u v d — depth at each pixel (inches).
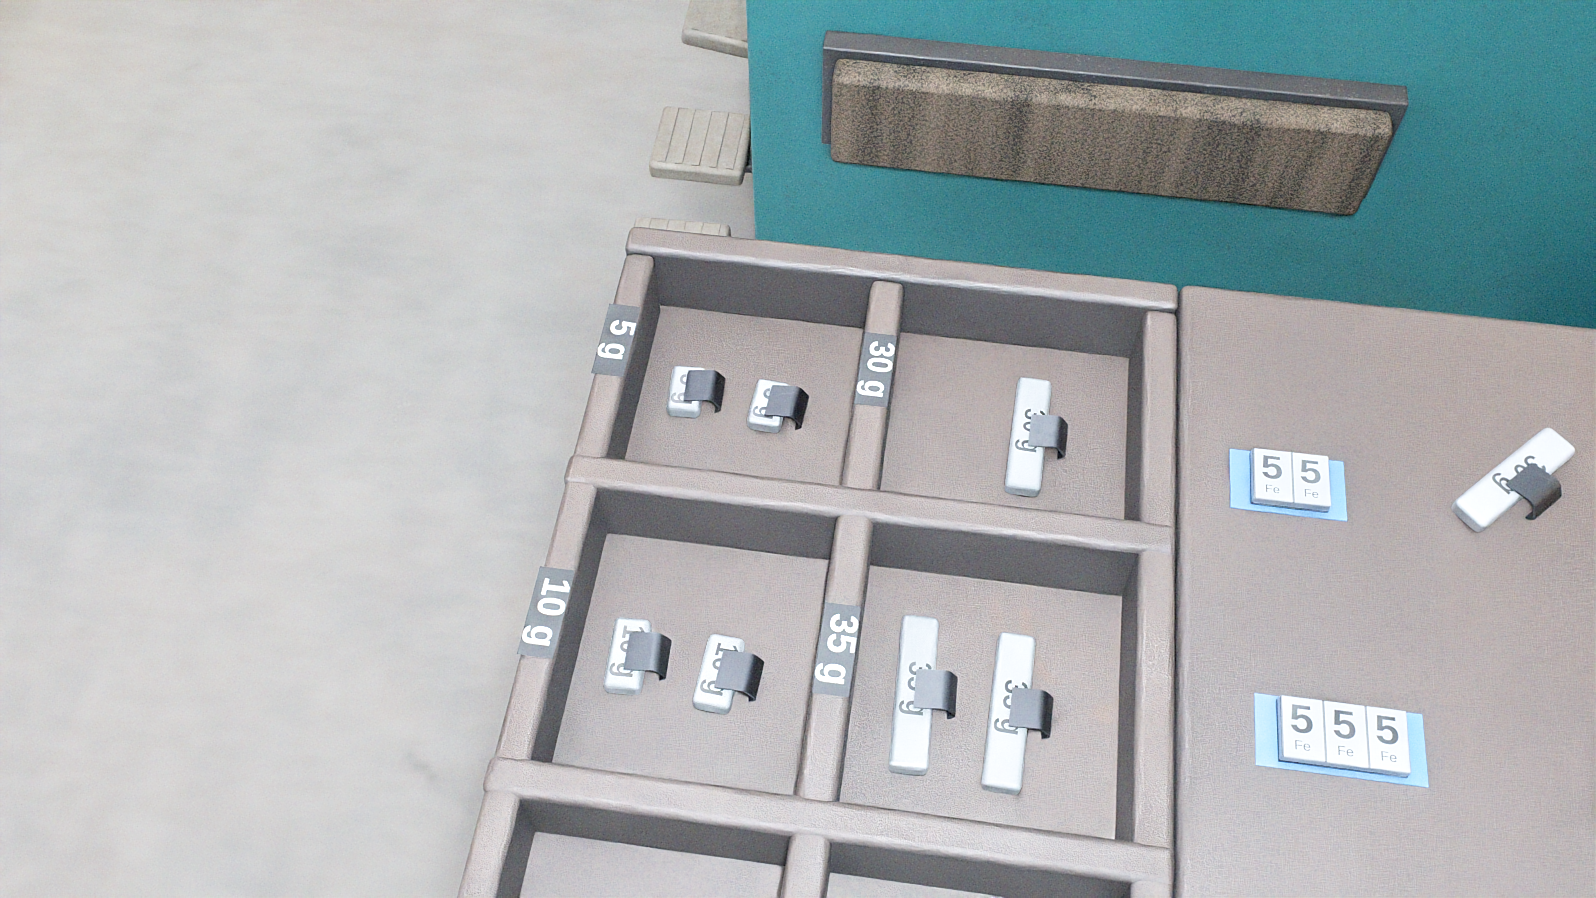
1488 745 17.01
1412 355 19.96
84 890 51.43
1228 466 19.03
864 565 18.39
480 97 71.89
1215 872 16.24
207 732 54.52
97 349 63.84
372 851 52.15
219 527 59.14
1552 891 16.12
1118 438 20.86
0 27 74.55
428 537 58.88
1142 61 42.91
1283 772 16.85
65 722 54.73
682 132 62.65
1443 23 40.48
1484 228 46.65
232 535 58.94
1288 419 19.41
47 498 59.86
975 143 44.20
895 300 20.58
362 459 60.84
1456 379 19.75
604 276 65.95
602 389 19.78
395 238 67.14
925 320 21.45
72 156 69.85
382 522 59.25
